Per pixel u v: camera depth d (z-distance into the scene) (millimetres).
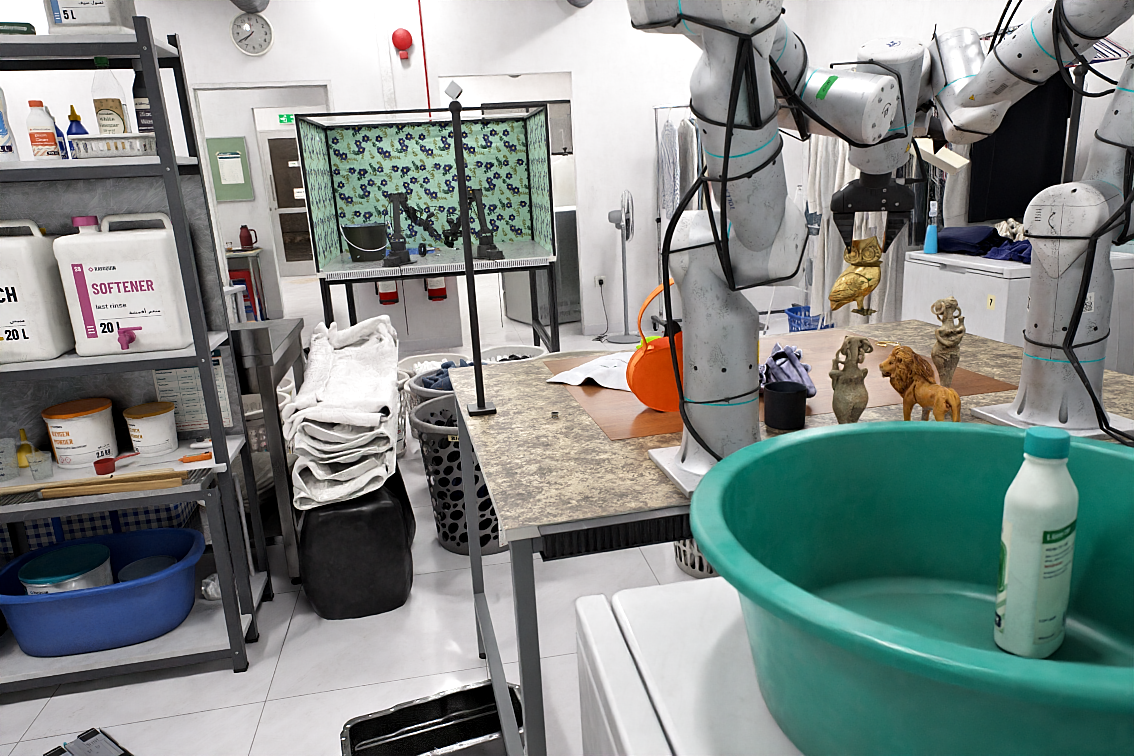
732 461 801
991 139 3618
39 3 5599
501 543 3016
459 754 1872
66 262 2205
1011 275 3039
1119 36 3666
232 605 2345
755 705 716
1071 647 769
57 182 2397
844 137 1255
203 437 2555
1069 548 738
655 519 1217
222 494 2418
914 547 880
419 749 2000
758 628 648
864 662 543
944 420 1433
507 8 6089
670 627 840
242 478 3016
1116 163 1378
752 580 577
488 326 7428
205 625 2474
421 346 6590
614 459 1456
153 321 2277
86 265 2214
